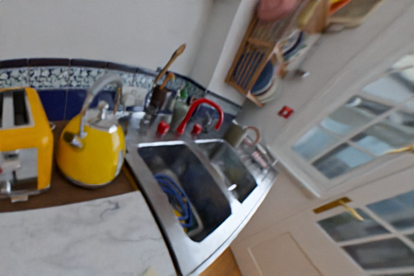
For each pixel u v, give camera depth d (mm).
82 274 267
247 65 341
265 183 364
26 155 301
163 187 599
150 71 521
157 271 251
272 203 443
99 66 503
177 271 260
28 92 420
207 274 745
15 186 370
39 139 292
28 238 321
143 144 530
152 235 312
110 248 301
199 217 480
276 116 379
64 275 268
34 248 306
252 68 307
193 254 250
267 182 367
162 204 357
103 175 381
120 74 538
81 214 360
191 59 601
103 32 416
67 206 375
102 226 338
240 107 693
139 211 359
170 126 640
